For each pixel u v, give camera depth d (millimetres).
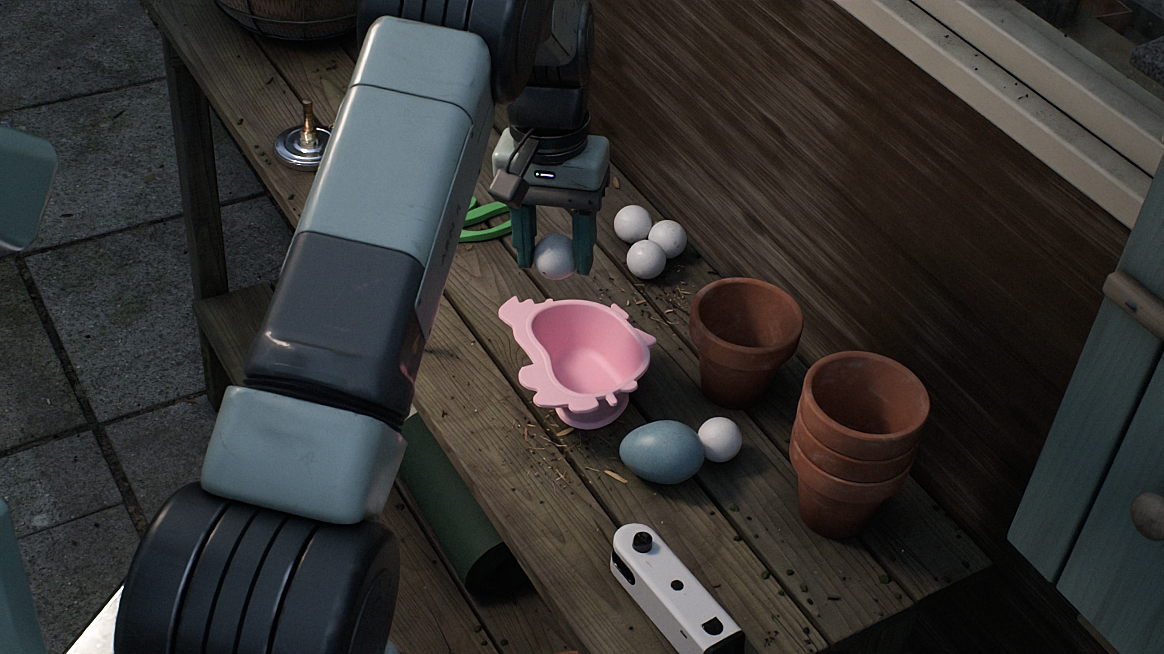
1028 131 1169
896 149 1380
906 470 1270
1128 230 1156
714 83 1623
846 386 1309
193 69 1836
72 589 2157
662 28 1665
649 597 1234
